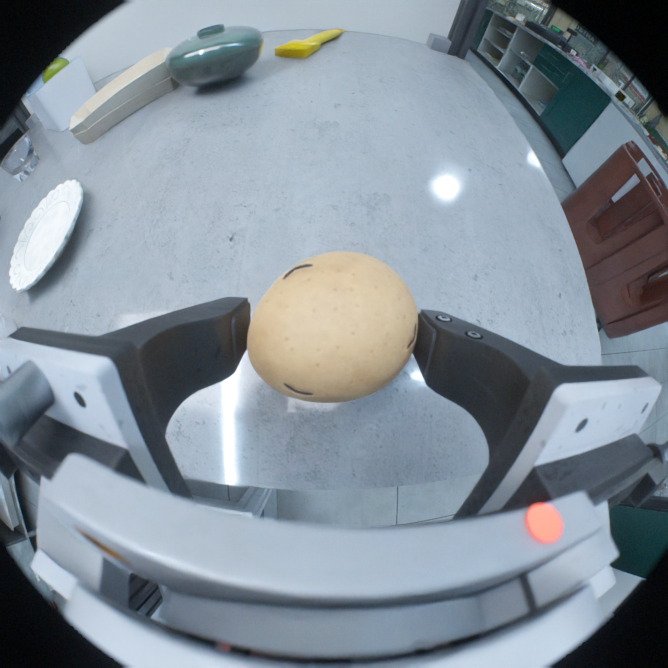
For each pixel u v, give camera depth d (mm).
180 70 176
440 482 906
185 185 194
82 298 164
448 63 312
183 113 221
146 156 202
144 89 202
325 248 188
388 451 161
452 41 295
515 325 188
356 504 869
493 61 1870
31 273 144
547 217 224
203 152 205
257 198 195
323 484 154
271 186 198
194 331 72
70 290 165
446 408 170
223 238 185
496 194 220
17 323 149
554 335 191
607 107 737
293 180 201
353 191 203
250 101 229
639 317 713
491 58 1870
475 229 205
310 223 192
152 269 175
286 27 307
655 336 1231
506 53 1516
